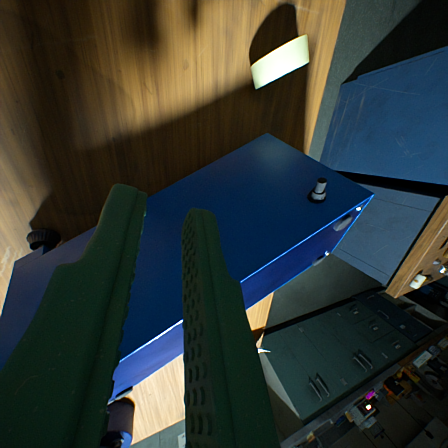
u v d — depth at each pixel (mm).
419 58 810
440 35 1273
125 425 335
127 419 345
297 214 121
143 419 419
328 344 1996
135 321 105
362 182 1166
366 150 1049
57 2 126
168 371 373
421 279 917
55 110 149
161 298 109
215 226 70
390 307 2565
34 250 170
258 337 458
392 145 933
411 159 871
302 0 180
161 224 144
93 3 132
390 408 1962
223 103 194
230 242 121
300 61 155
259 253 112
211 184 158
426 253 855
